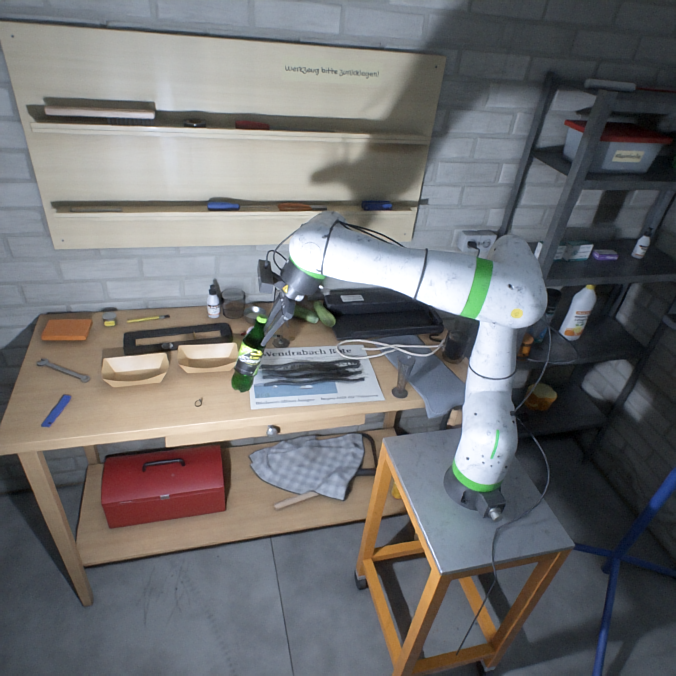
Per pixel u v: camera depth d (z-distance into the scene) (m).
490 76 1.622
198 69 1.395
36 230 1.560
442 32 1.510
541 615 1.979
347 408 1.507
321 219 1.097
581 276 1.853
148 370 1.548
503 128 1.739
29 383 1.455
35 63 1.297
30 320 1.730
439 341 1.819
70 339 1.603
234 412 1.444
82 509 1.920
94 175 1.491
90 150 1.448
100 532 1.853
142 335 1.671
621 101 1.461
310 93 1.503
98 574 1.934
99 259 1.666
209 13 1.340
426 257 1.025
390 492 2.123
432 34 1.506
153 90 1.398
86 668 1.684
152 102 1.415
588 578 2.125
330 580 2.006
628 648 1.913
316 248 1.035
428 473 1.437
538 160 1.834
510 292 1.002
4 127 1.378
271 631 1.833
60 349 1.586
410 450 1.499
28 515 2.099
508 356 1.311
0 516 2.083
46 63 1.303
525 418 2.375
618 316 2.422
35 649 1.714
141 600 1.874
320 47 1.437
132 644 1.755
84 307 1.751
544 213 1.999
